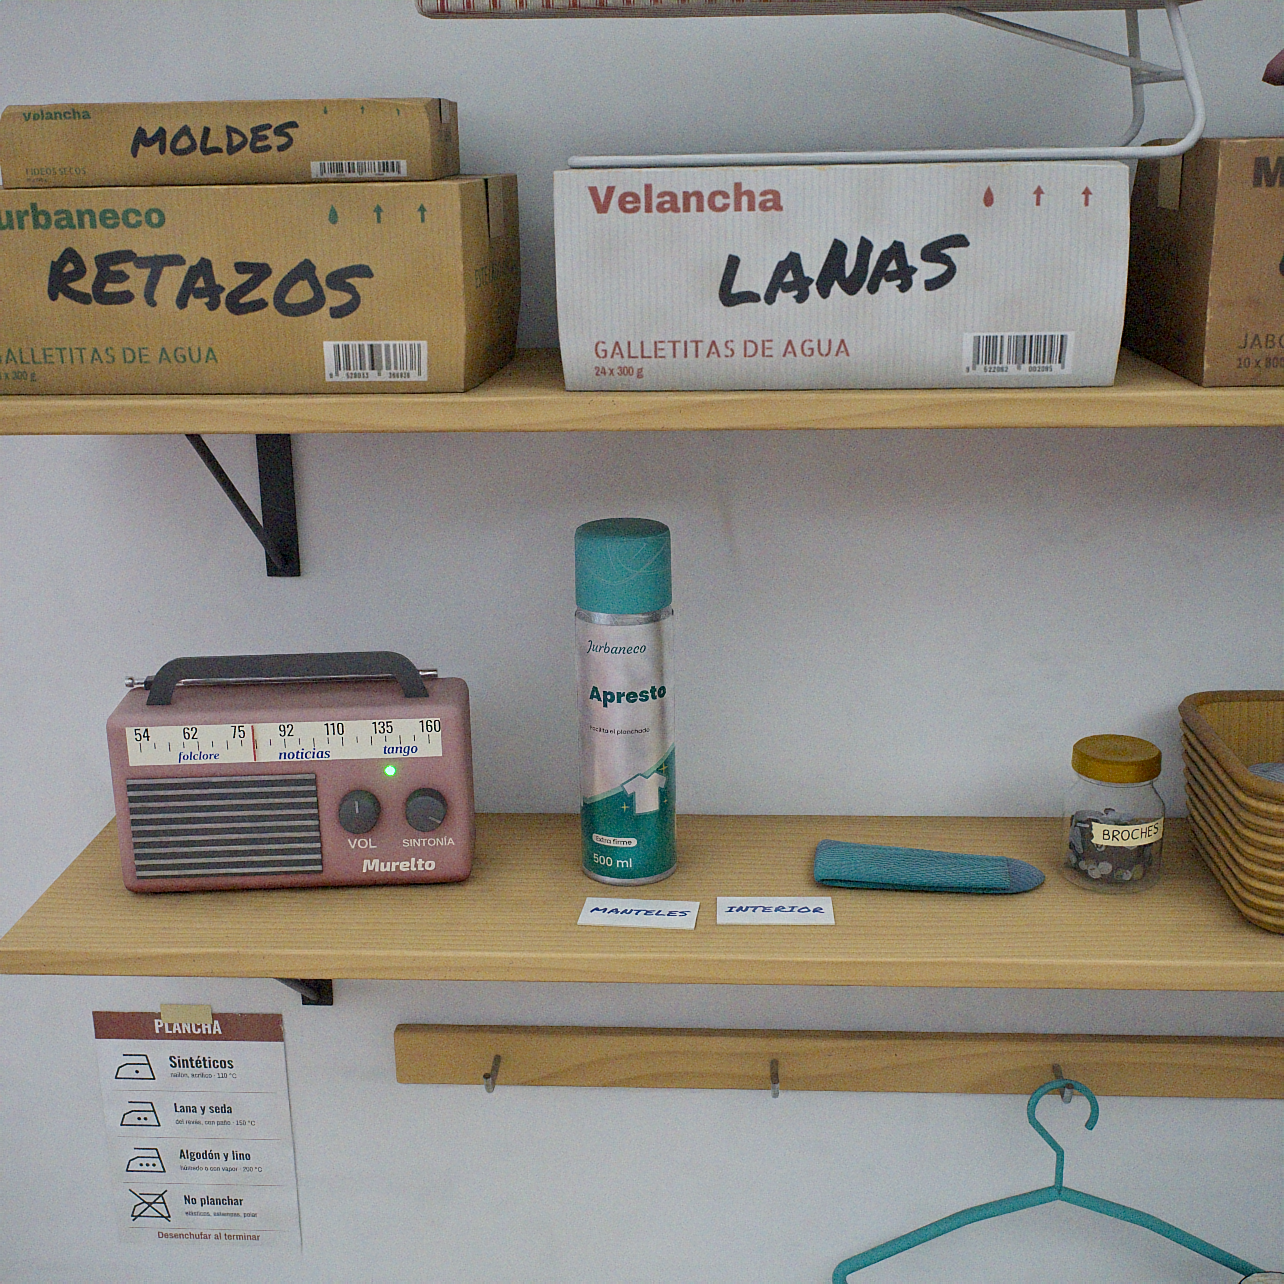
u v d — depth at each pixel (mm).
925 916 1092
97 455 1217
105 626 1254
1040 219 923
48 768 1289
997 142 1119
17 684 1271
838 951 1048
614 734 1113
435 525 1216
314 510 1219
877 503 1192
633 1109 1341
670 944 1061
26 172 958
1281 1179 1323
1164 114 1108
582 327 956
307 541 1226
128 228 961
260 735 1106
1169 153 942
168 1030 1345
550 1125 1349
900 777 1249
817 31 1107
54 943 1078
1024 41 1101
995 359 946
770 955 1045
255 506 1221
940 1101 1322
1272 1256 1342
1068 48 995
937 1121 1327
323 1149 1368
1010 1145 1329
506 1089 1342
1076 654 1214
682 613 1224
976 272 933
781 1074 1303
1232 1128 1313
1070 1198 1276
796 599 1215
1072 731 1230
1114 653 1212
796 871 1162
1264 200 915
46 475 1224
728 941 1064
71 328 981
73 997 1343
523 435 1194
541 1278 1390
